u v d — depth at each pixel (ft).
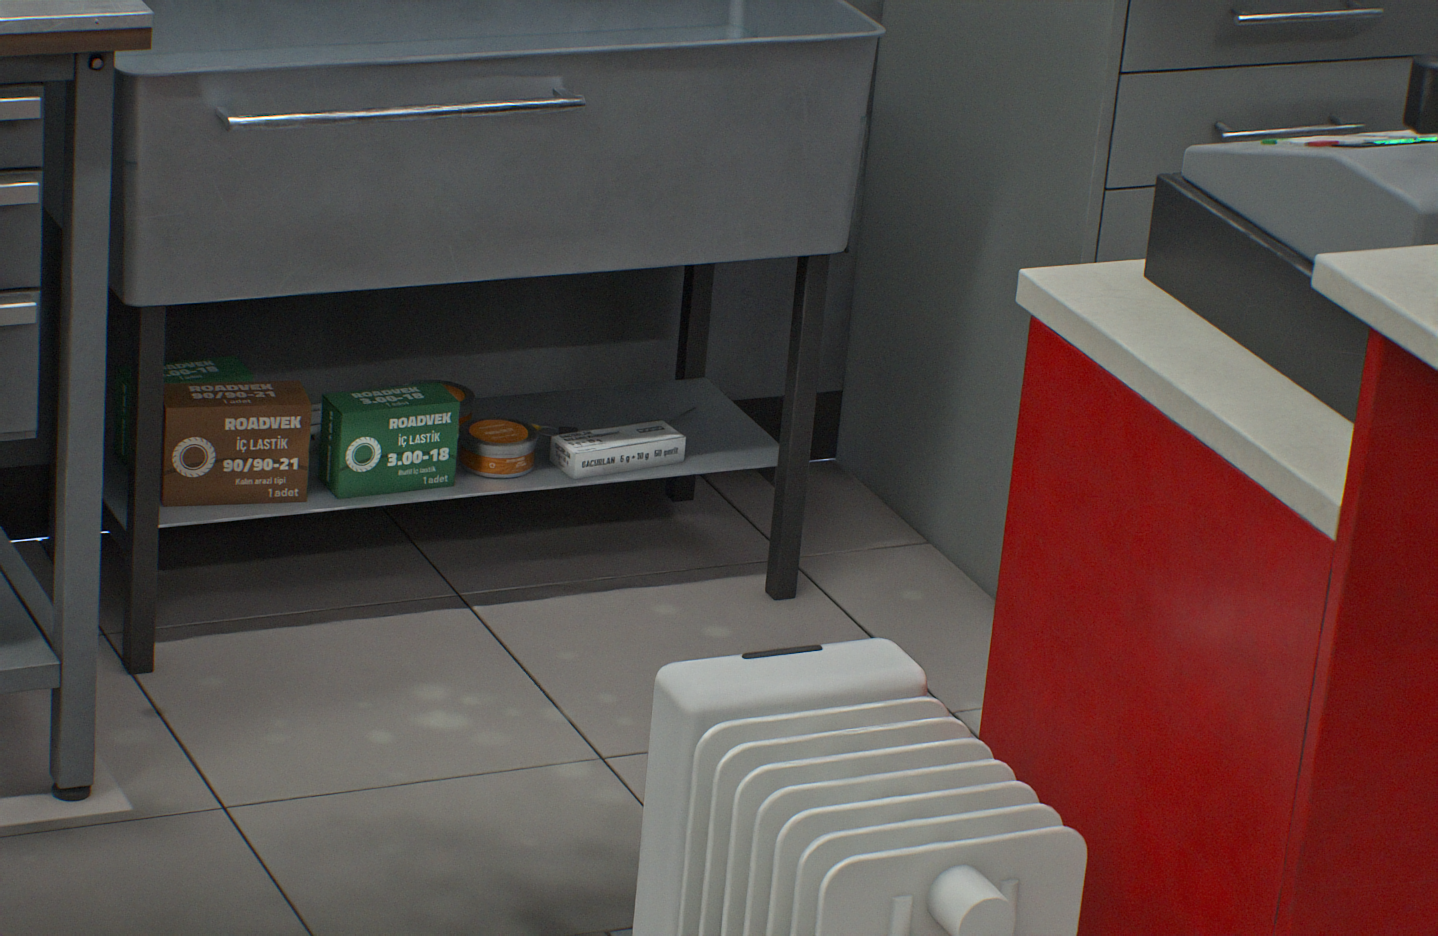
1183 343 11.261
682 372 17.341
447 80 15.094
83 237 13.796
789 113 15.769
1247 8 15.847
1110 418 11.308
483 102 15.012
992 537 16.871
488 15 16.437
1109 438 11.324
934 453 17.271
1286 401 10.925
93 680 14.486
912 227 17.261
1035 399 11.686
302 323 16.787
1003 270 16.572
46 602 14.878
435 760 15.175
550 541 17.079
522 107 15.065
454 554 16.877
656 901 11.543
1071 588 11.598
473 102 14.999
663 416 16.930
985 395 16.811
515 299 17.160
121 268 14.944
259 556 16.698
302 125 14.725
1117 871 11.509
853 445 17.963
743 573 16.949
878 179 17.505
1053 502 11.646
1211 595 10.909
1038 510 11.731
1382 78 16.251
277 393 15.729
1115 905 11.538
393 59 14.944
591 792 15.046
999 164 16.520
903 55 17.190
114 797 14.703
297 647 15.953
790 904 10.823
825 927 10.562
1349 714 10.508
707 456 16.579
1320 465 10.531
